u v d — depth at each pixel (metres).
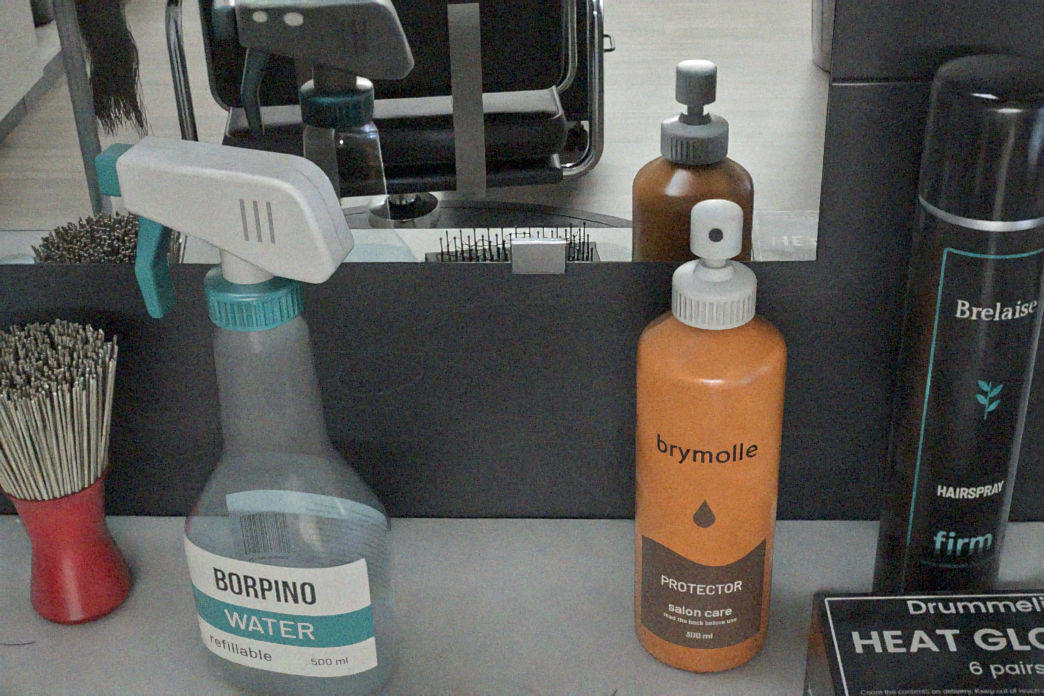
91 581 0.655
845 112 0.608
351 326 0.671
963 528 0.592
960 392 0.561
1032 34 0.587
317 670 0.602
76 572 0.651
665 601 0.607
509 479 0.710
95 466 0.630
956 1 0.582
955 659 0.524
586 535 0.706
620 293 0.656
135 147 0.527
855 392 0.676
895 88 0.602
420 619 0.657
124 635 0.654
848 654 0.528
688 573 0.594
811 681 0.563
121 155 0.522
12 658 0.643
